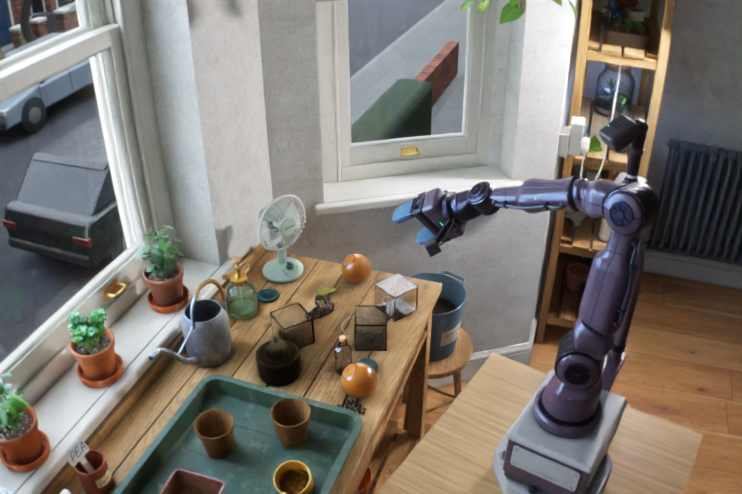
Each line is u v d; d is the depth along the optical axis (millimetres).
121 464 1299
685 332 2852
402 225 2214
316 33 1818
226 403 1450
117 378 1425
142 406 1443
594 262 1027
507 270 2418
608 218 975
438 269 2344
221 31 1601
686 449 1318
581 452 1122
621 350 1307
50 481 1209
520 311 2542
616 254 997
